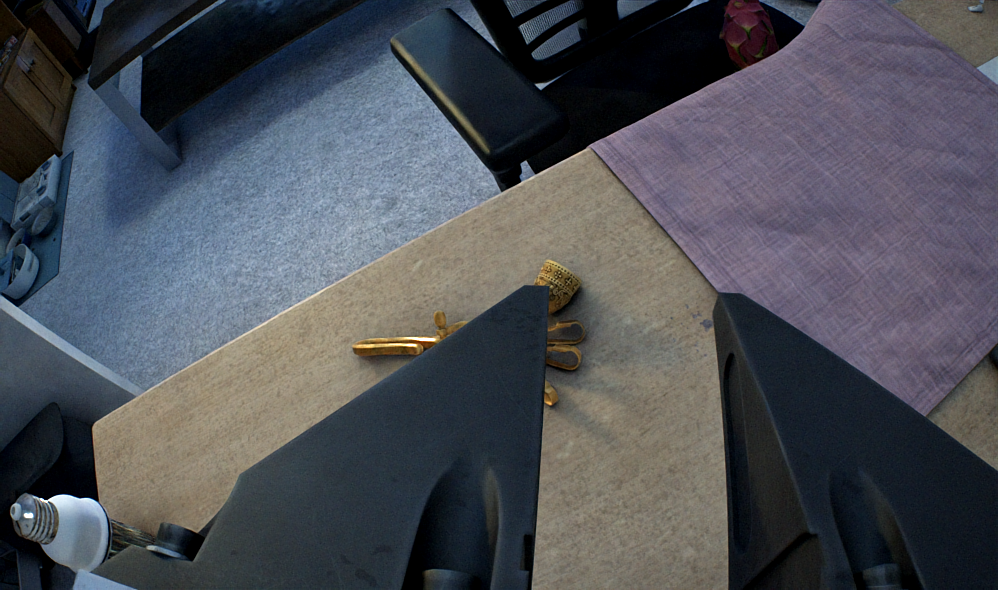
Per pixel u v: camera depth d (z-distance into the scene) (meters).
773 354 0.080
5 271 1.797
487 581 0.055
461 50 0.594
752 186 0.353
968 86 0.338
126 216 1.806
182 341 1.455
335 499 0.060
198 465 0.372
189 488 0.366
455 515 0.061
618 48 0.862
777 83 0.386
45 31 2.295
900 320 0.286
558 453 0.314
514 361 0.082
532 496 0.060
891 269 0.301
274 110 1.814
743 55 0.724
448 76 0.578
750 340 0.084
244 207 1.626
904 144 0.334
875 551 0.052
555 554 0.288
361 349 0.361
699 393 0.307
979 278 0.278
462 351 0.084
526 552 0.063
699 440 0.295
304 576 0.051
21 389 1.087
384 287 0.398
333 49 1.888
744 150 0.367
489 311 0.093
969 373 0.260
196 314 1.485
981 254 0.283
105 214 1.860
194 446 0.380
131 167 1.945
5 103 1.915
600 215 0.378
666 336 0.327
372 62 1.783
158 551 0.052
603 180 0.390
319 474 0.063
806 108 0.369
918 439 0.062
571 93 0.829
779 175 0.351
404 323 0.380
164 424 0.397
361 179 1.538
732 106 0.387
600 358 0.333
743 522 0.076
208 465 0.370
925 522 0.050
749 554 0.070
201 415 0.391
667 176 0.374
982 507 0.050
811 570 0.052
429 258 0.399
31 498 0.263
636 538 0.281
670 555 0.272
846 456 0.061
